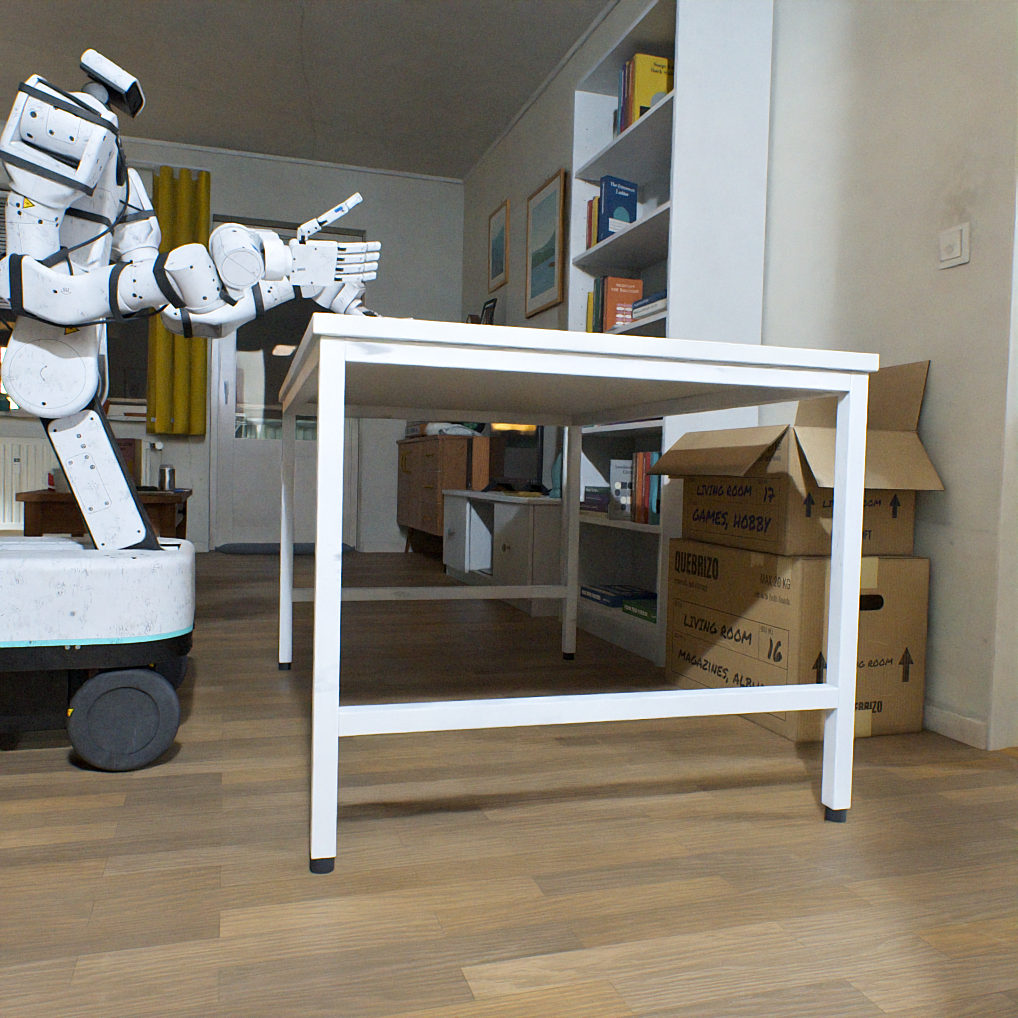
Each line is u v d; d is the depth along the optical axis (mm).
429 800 1471
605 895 1154
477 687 2254
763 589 1957
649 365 1294
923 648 1941
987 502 1842
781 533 1888
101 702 1547
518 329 1226
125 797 1450
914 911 1132
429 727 1226
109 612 1528
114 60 4334
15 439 5143
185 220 5195
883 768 1697
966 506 1894
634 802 1486
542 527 3394
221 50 4201
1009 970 1000
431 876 1195
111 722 1553
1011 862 1288
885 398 2069
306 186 5673
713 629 2150
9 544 1762
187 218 5204
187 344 5247
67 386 1627
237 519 5864
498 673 2418
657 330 2783
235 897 1123
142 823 1347
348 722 1195
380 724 1207
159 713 1577
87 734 1539
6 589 1478
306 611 3382
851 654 1413
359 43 4097
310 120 5018
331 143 5364
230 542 5846
